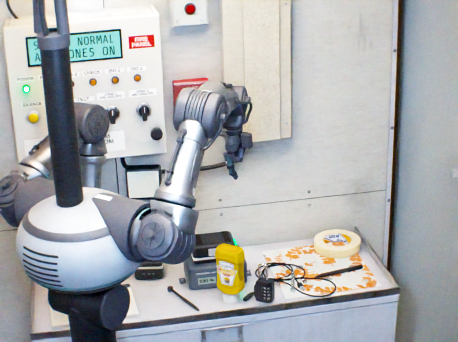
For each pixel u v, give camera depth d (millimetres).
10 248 2266
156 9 2097
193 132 1533
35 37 1931
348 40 2227
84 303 1614
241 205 2352
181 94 1550
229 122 1788
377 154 2374
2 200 1650
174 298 2146
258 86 2166
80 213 1528
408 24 2344
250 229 2387
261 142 2291
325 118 2301
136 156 2237
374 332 2164
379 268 2256
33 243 1515
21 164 1716
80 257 1492
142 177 2172
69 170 1513
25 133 2018
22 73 1960
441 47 2391
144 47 1995
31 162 1700
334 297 2094
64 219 1518
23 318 2355
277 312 2078
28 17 2011
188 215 1497
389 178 2403
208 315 2043
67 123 1480
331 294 2142
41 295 2169
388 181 2406
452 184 2574
